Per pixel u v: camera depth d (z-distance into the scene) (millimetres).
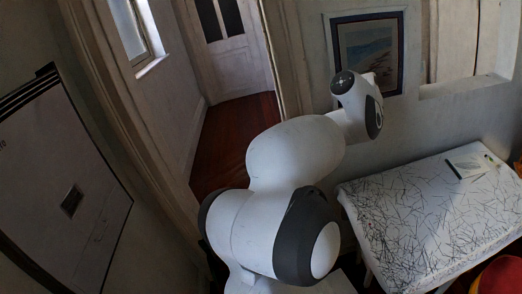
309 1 700
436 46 1577
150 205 1133
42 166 453
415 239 736
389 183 988
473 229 670
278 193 283
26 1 472
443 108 975
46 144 479
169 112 1712
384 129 1010
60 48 665
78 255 495
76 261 480
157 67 1589
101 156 715
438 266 620
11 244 305
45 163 465
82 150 624
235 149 1951
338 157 365
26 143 410
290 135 311
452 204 792
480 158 911
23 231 348
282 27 727
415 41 790
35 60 543
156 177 1016
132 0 1505
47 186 457
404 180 976
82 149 625
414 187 927
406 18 713
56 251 426
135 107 893
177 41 2221
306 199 261
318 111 933
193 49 2474
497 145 1175
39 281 383
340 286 786
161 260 1096
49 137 493
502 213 659
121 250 824
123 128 860
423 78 1779
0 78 403
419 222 785
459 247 641
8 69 431
